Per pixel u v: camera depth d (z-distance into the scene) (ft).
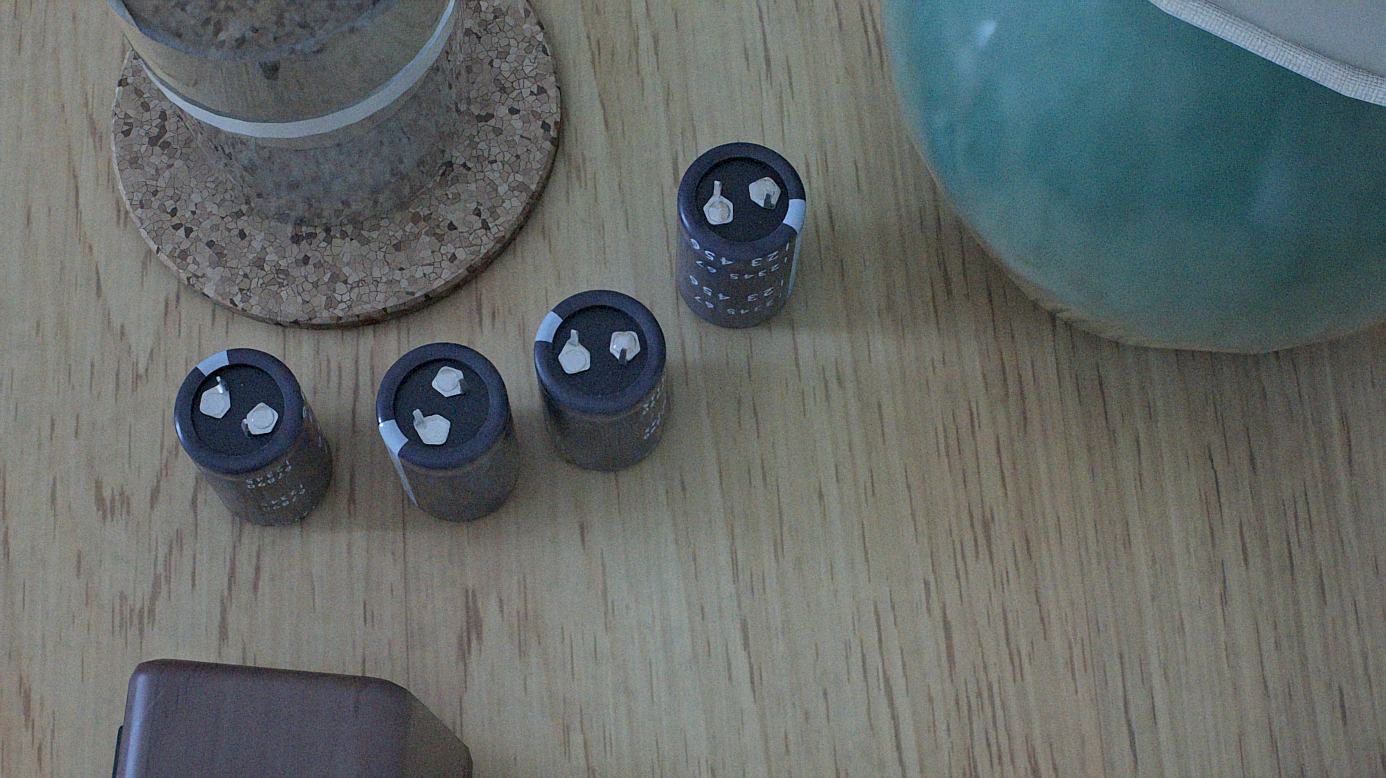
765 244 1.333
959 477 1.427
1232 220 1.119
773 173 1.357
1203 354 1.458
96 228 1.475
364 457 1.425
